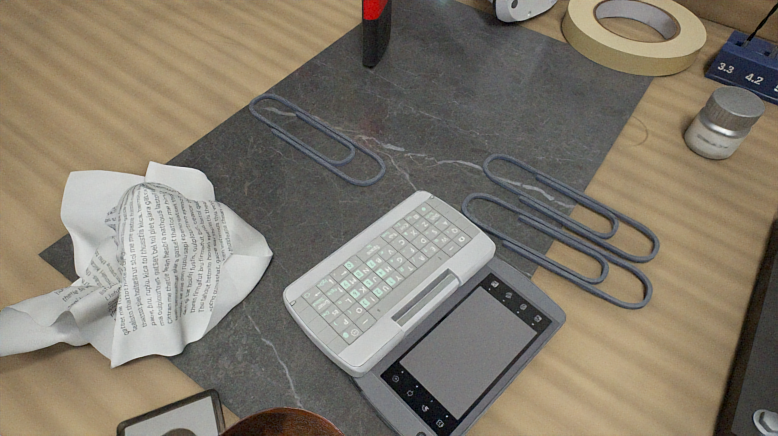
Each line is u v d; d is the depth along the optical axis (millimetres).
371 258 319
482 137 419
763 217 383
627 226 372
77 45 475
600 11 533
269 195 371
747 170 413
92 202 336
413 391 281
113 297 273
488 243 331
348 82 455
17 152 390
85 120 414
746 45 469
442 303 315
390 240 328
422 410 275
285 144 404
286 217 359
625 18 547
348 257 319
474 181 388
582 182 392
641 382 300
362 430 273
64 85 440
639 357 310
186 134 410
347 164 393
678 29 500
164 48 478
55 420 273
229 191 371
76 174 341
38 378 286
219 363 292
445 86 458
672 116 450
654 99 464
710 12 544
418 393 281
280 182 379
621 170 407
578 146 417
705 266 353
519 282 328
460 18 527
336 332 289
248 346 299
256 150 398
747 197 395
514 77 470
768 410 277
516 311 314
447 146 410
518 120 434
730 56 464
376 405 276
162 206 279
